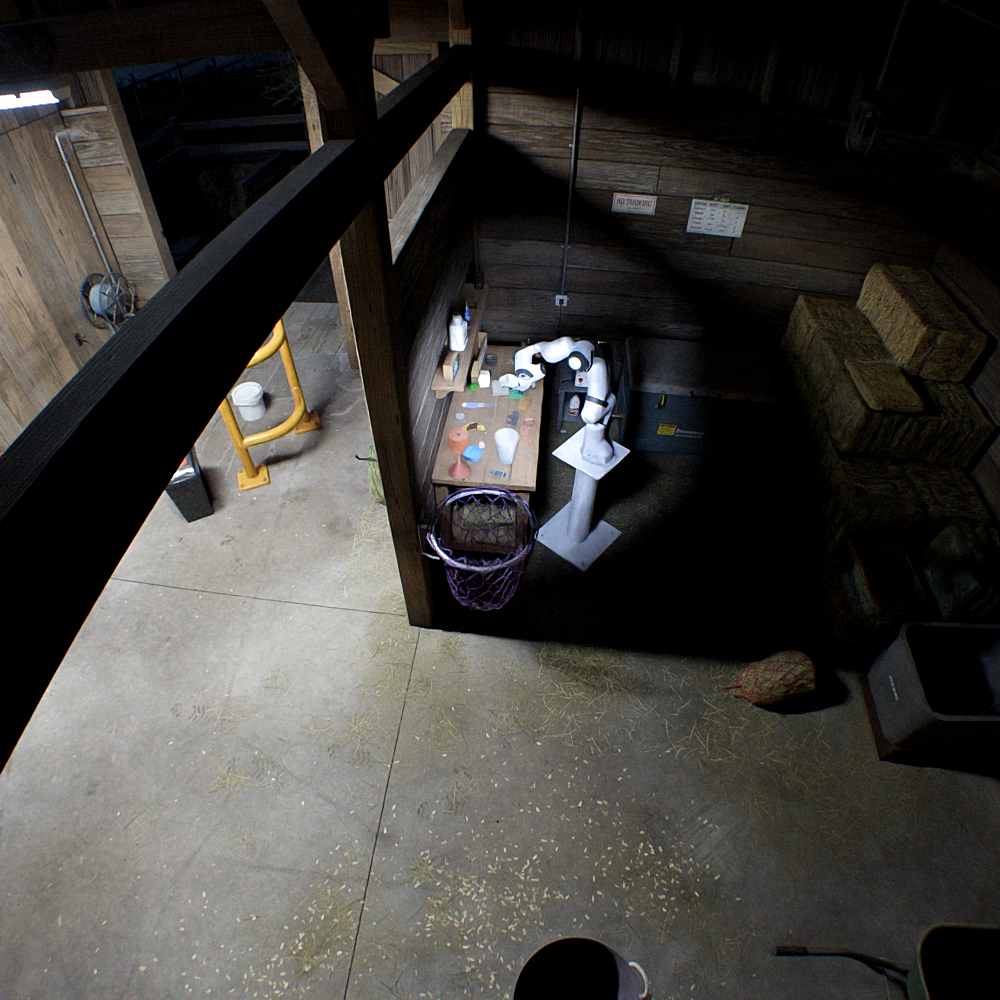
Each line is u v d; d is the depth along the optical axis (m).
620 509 4.209
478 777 2.921
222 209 8.074
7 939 2.251
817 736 3.032
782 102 3.308
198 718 3.094
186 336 0.892
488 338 4.779
